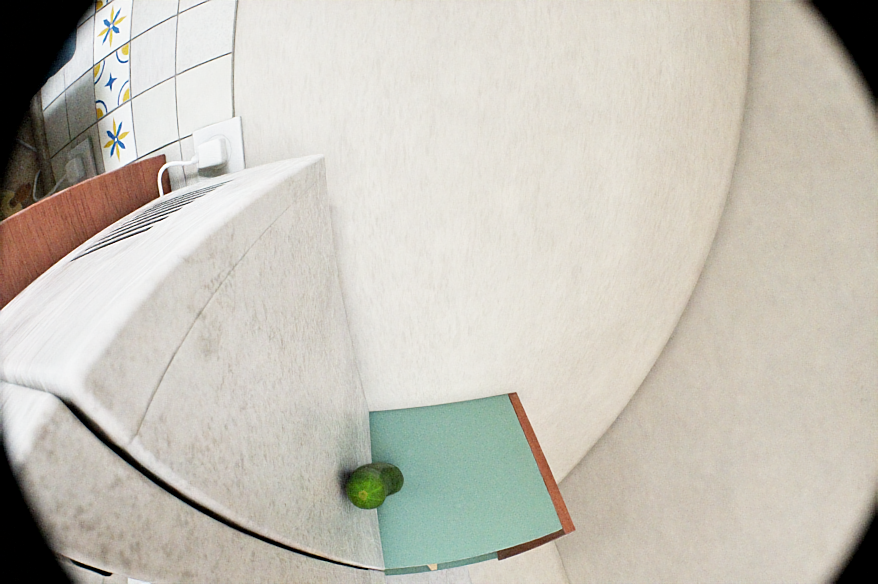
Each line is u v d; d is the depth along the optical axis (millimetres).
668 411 747
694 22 204
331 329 298
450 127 323
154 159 190
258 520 75
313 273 238
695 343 650
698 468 568
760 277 411
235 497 67
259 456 96
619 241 487
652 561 623
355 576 164
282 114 257
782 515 221
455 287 472
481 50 261
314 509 139
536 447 555
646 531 716
